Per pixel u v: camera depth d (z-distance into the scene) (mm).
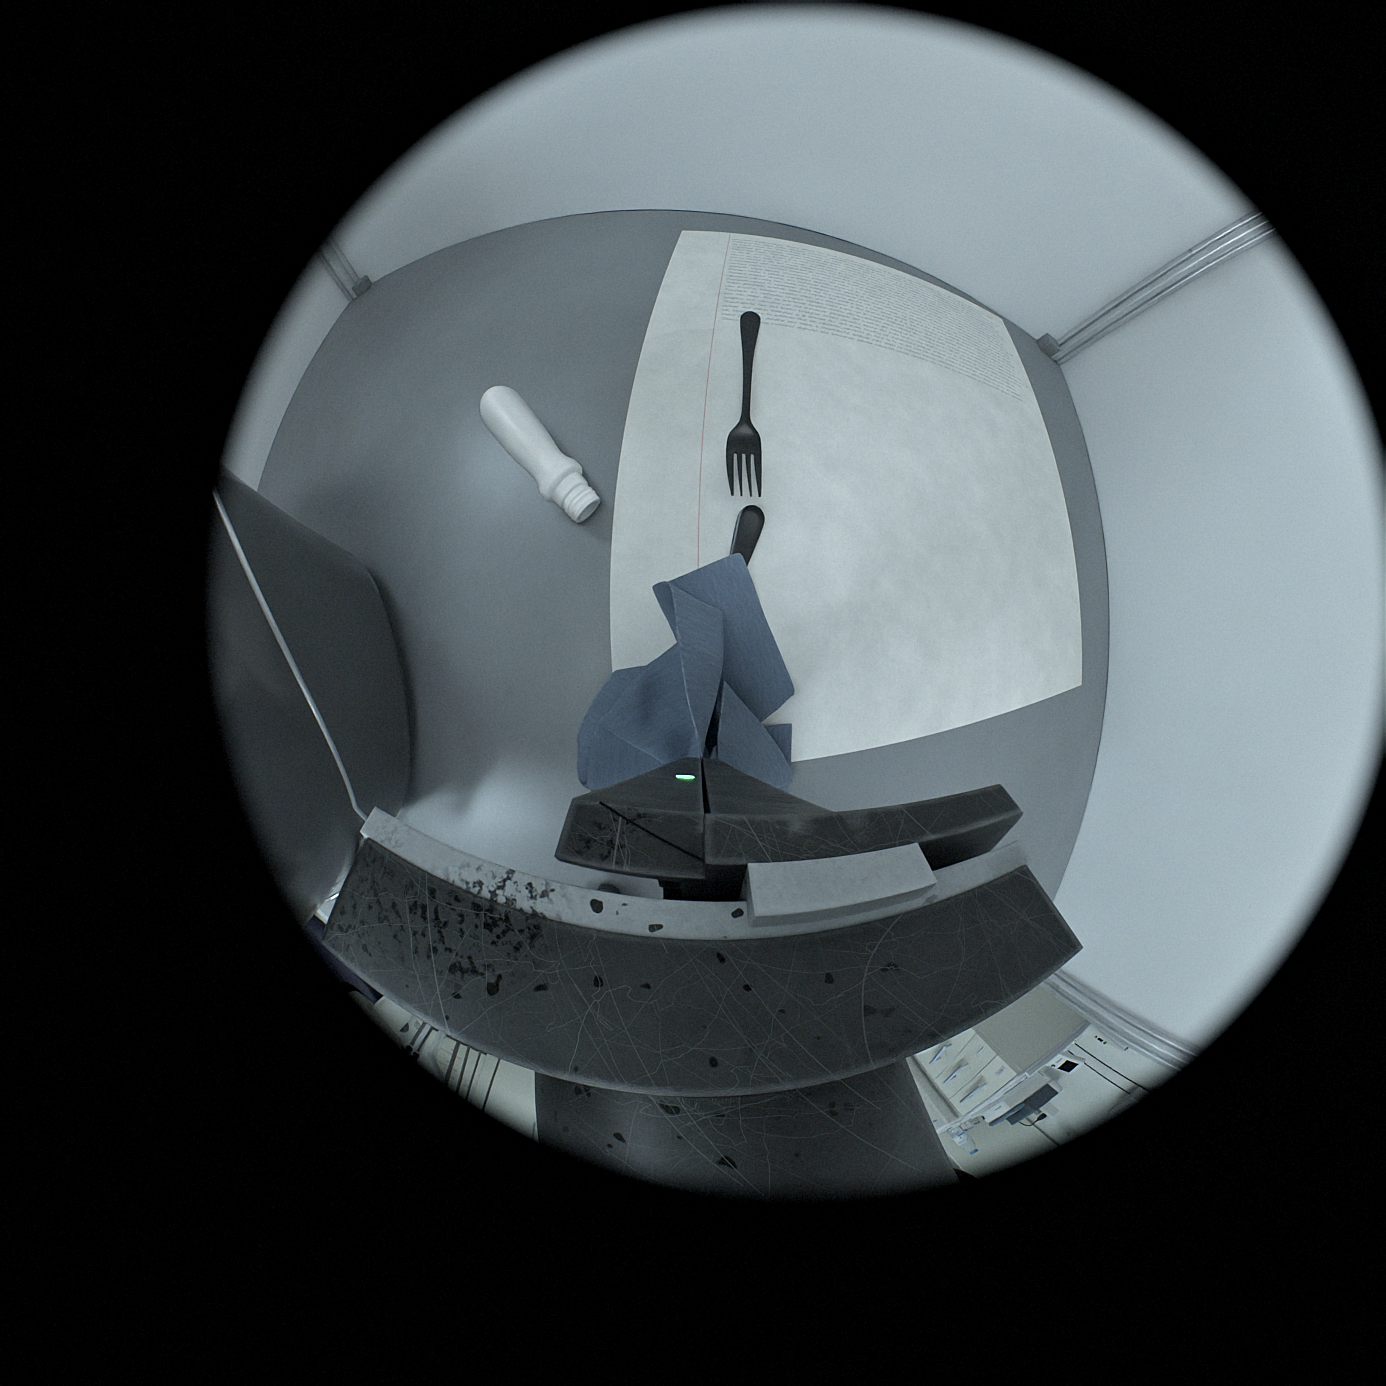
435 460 154
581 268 194
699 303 227
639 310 211
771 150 152
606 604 195
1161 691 259
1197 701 207
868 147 142
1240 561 164
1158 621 277
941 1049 364
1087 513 355
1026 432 328
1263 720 114
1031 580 301
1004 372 333
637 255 212
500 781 158
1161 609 273
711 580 211
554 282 186
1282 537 105
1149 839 211
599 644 192
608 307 203
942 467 278
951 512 275
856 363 264
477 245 142
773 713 219
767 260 252
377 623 109
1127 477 318
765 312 244
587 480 196
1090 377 347
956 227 234
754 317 236
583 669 187
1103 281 217
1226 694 170
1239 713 148
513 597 176
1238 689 155
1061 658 309
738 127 116
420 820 123
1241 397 118
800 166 176
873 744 237
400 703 118
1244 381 105
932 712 254
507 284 168
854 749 233
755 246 250
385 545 136
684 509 214
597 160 116
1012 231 210
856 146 143
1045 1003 362
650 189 185
